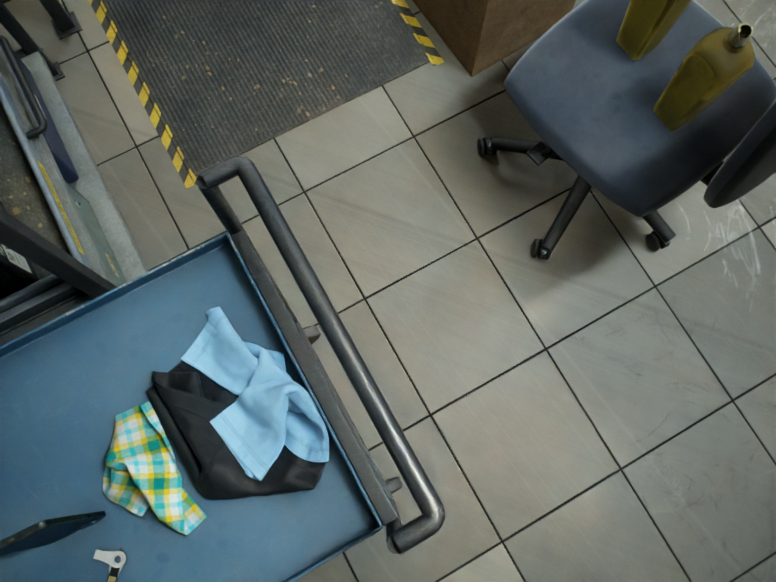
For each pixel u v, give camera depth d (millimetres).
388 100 1877
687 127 1346
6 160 1247
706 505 1615
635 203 1324
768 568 1581
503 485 1620
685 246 1781
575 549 1586
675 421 1665
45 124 1246
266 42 1914
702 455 1645
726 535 1598
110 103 1862
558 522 1600
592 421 1662
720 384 1690
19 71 1271
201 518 866
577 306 1735
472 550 1582
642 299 1742
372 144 1842
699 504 1615
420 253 1765
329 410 897
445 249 1769
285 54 1904
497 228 1788
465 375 1686
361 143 1842
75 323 930
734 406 1676
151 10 1935
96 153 1823
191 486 877
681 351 1709
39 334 915
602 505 1612
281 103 1866
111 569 848
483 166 1830
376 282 1743
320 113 1860
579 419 1662
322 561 833
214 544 860
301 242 1768
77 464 882
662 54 1388
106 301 931
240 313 937
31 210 1223
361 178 1816
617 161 1329
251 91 1872
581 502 1613
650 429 1659
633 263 1767
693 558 1584
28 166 1245
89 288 1140
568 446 1645
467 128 1858
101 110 1856
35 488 874
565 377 1688
